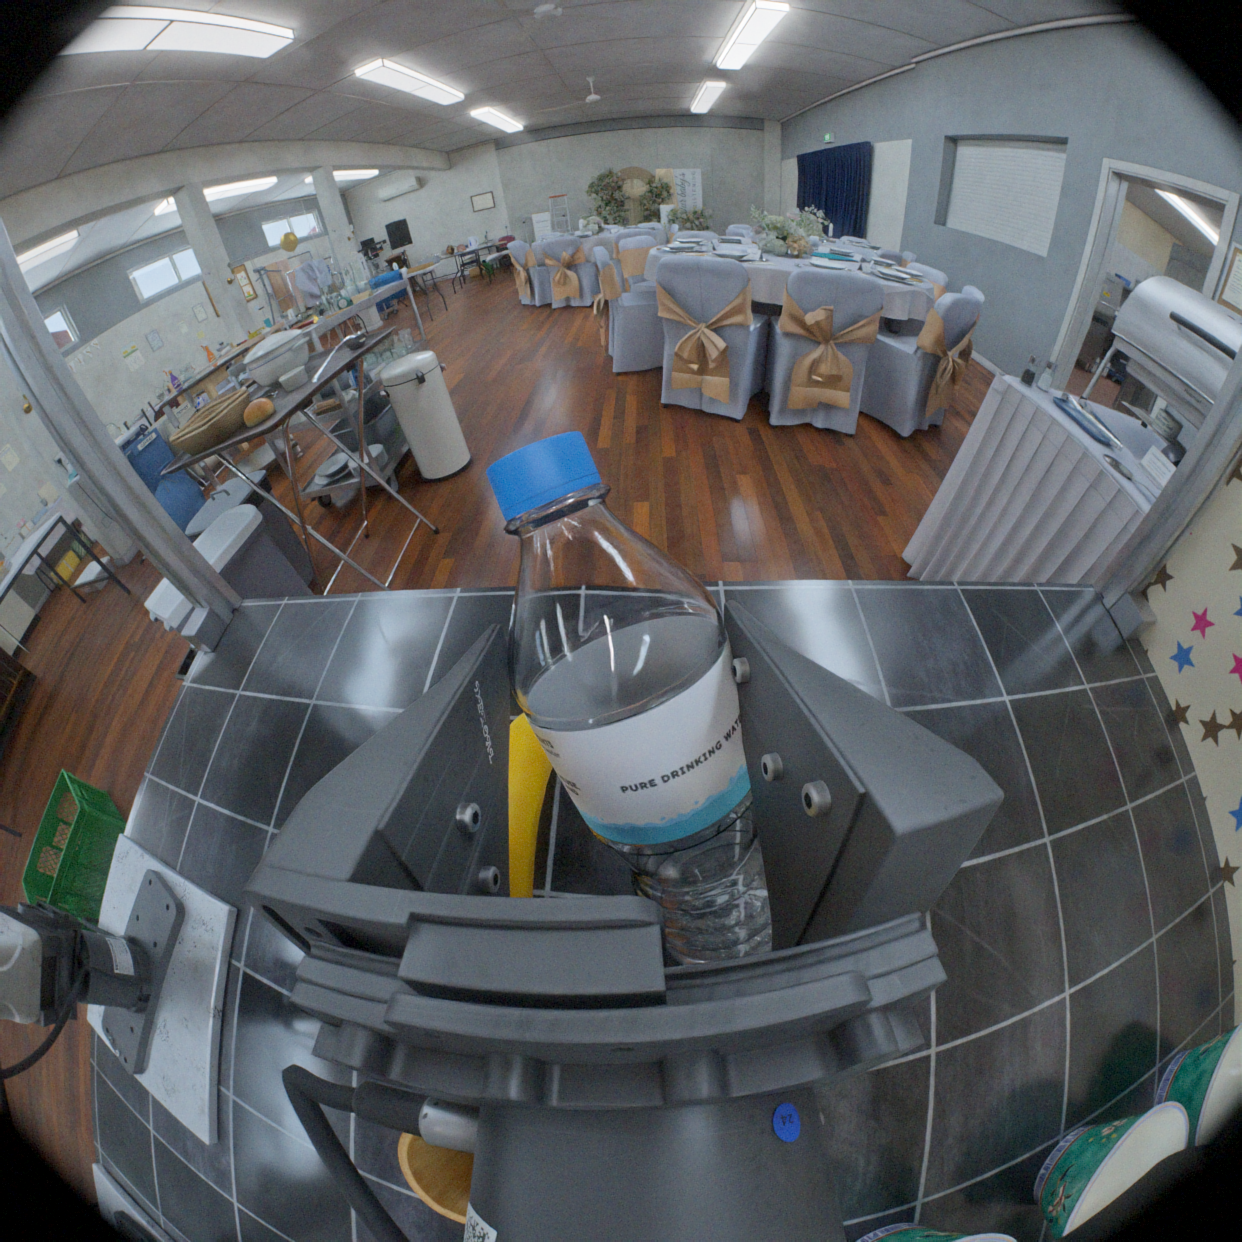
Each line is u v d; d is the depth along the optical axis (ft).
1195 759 0.531
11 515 5.501
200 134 3.733
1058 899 0.518
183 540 1.054
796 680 0.247
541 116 15.280
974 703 0.853
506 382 8.539
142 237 7.199
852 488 5.229
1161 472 1.405
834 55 5.964
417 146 15.465
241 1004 0.516
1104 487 1.593
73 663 4.909
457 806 0.248
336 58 3.802
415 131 12.625
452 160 19.601
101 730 3.798
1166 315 0.990
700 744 0.315
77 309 5.913
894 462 5.588
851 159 11.204
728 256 5.336
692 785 0.319
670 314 5.539
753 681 0.306
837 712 0.214
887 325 5.579
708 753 0.320
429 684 1.051
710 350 5.522
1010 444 2.466
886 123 8.134
